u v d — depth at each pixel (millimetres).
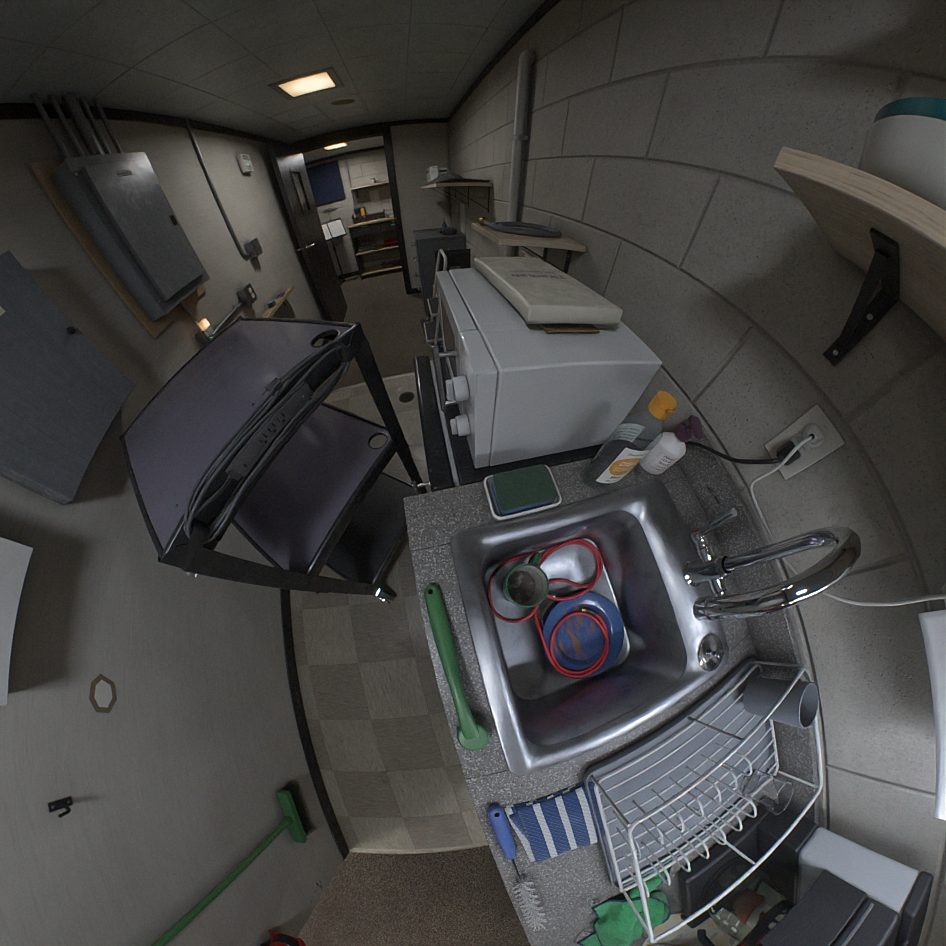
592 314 310
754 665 227
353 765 660
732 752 112
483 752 224
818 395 163
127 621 239
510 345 318
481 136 729
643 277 408
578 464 450
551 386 336
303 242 1291
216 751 282
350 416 804
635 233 366
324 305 1858
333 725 759
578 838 131
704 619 169
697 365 366
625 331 367
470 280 446
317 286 1672
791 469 222
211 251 570
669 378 446
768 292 184
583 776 196
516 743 229
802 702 120
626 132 214
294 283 1452
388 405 642
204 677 406
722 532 360
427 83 450
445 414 593
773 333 203
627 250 411
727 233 195
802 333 160
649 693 265
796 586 94
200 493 228
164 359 469
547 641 427
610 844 108
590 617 455
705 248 245
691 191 202
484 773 206
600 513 400
